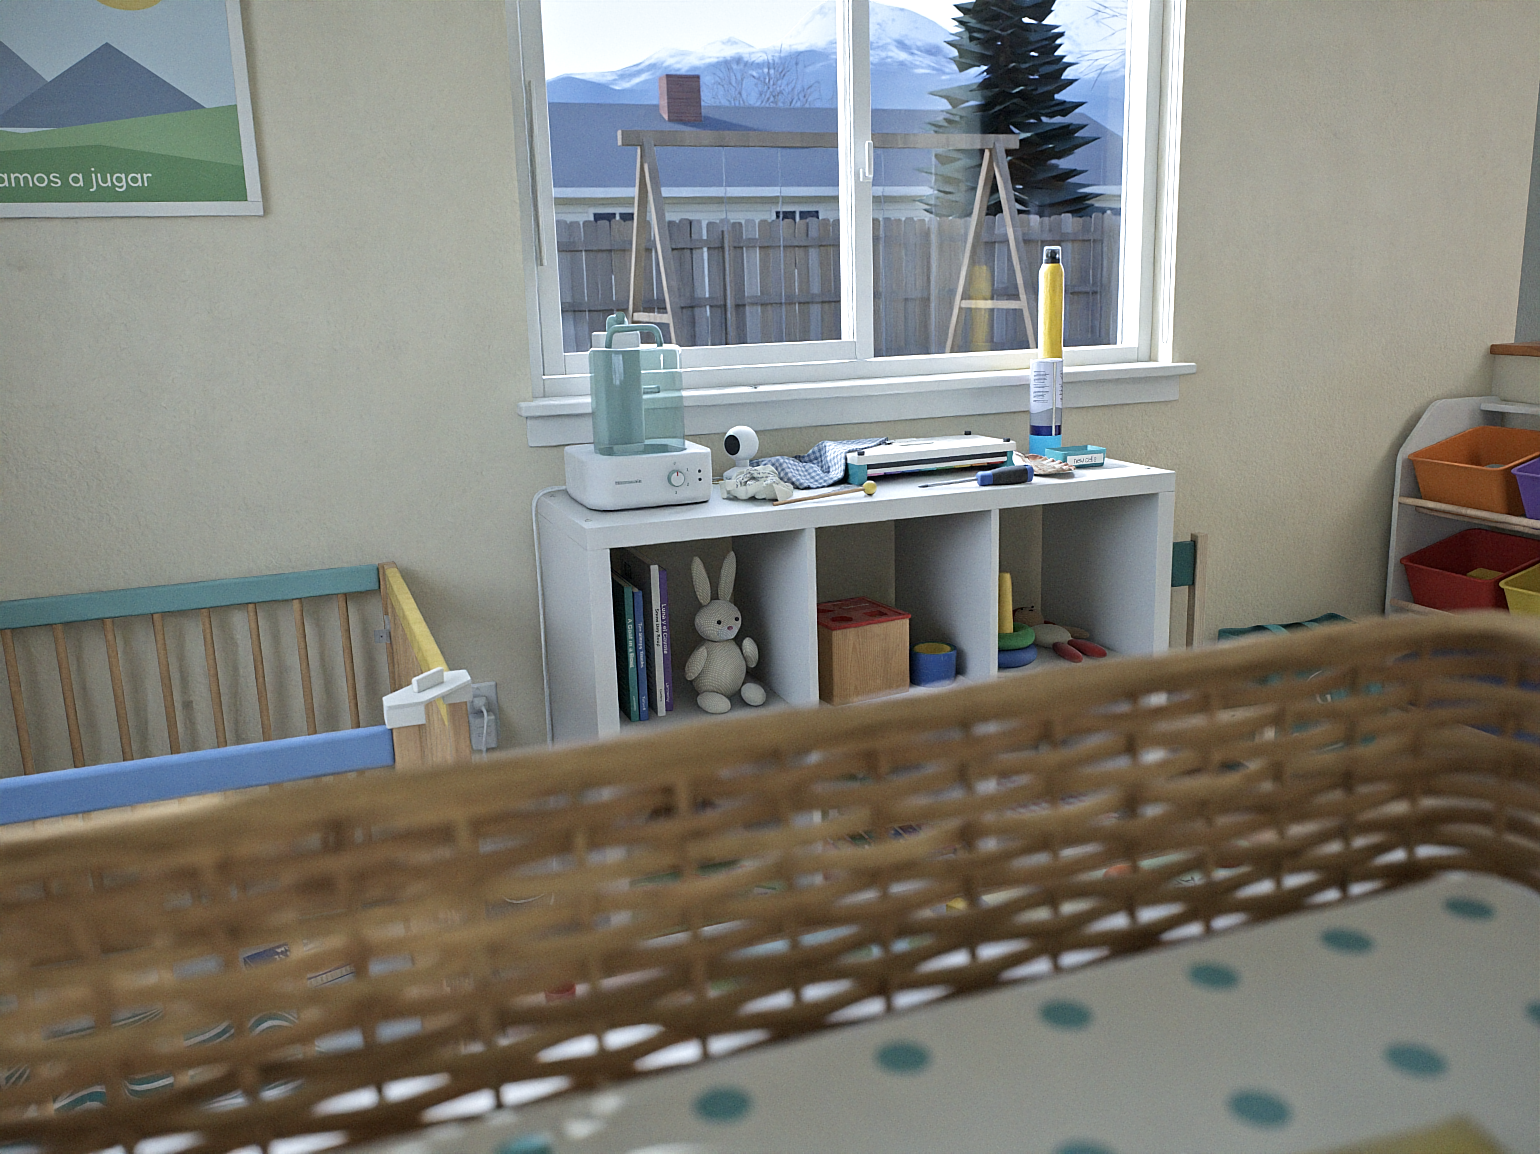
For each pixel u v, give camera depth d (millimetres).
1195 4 2697
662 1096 325
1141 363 2861
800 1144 306
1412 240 3029
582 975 364
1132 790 422
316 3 2109
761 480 2252
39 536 2118
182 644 2230
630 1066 369
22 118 1988
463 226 2260
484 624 2414
